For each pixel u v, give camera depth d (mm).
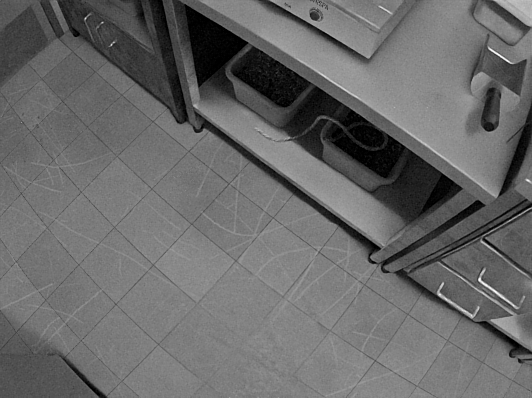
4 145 1454
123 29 1253
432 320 1165
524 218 568
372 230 1139
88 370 1044
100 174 1414
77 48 1720
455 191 719
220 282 1238
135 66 1417
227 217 1354
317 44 732
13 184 1369
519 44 771
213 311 1187
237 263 1273
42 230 1287
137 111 1556
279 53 736
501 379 1016
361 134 1212
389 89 687
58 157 1440
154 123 1530
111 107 1562
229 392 1046
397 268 1154
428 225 850
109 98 1584
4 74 1573
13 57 1570
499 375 1027
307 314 1189
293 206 1380
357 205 1179
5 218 1295
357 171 1142
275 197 1396
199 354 1110
